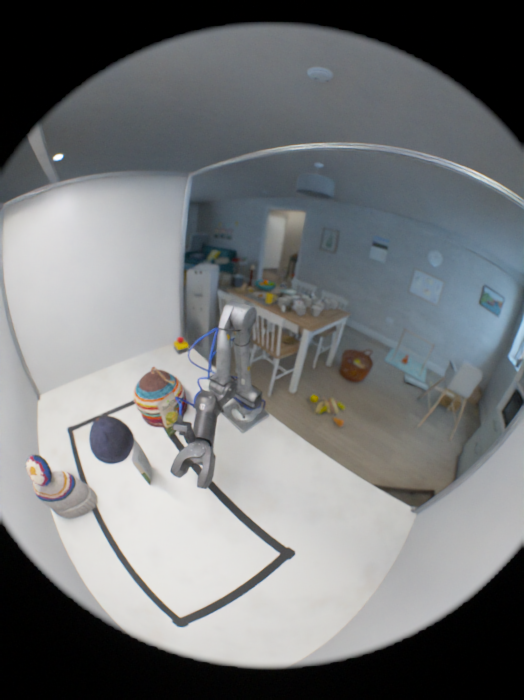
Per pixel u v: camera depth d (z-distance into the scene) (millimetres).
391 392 2383
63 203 392
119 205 623
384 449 1628
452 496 336
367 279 3487
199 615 150
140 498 451
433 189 1078
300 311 1976
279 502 549
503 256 1330
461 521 208
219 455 676
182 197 837
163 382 724
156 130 755
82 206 481
